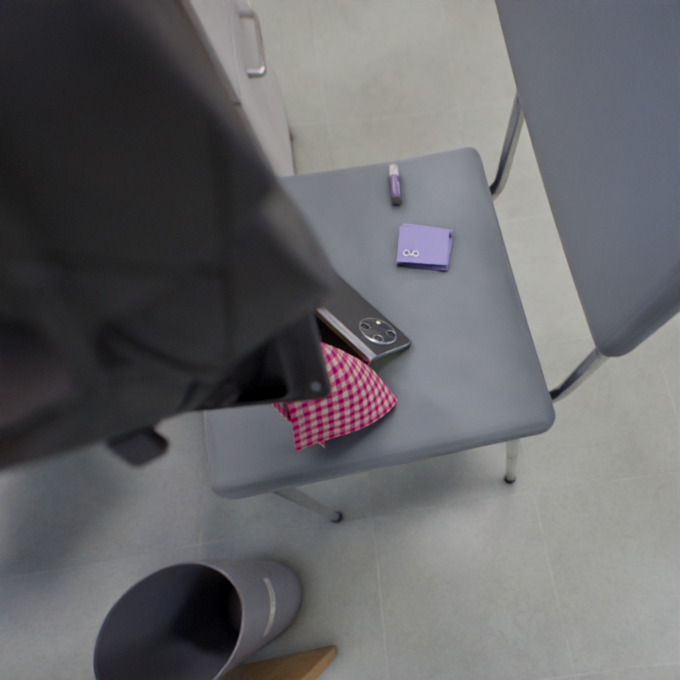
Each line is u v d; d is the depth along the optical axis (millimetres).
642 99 236
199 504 879
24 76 52
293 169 1011
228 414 439
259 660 800
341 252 495
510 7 363
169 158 62
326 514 755
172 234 71
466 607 825
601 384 959
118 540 860
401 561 848
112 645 582
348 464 430
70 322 74
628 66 244
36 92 53
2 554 855
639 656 806
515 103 466
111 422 107
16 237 61
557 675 795
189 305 85
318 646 806
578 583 839
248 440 431
